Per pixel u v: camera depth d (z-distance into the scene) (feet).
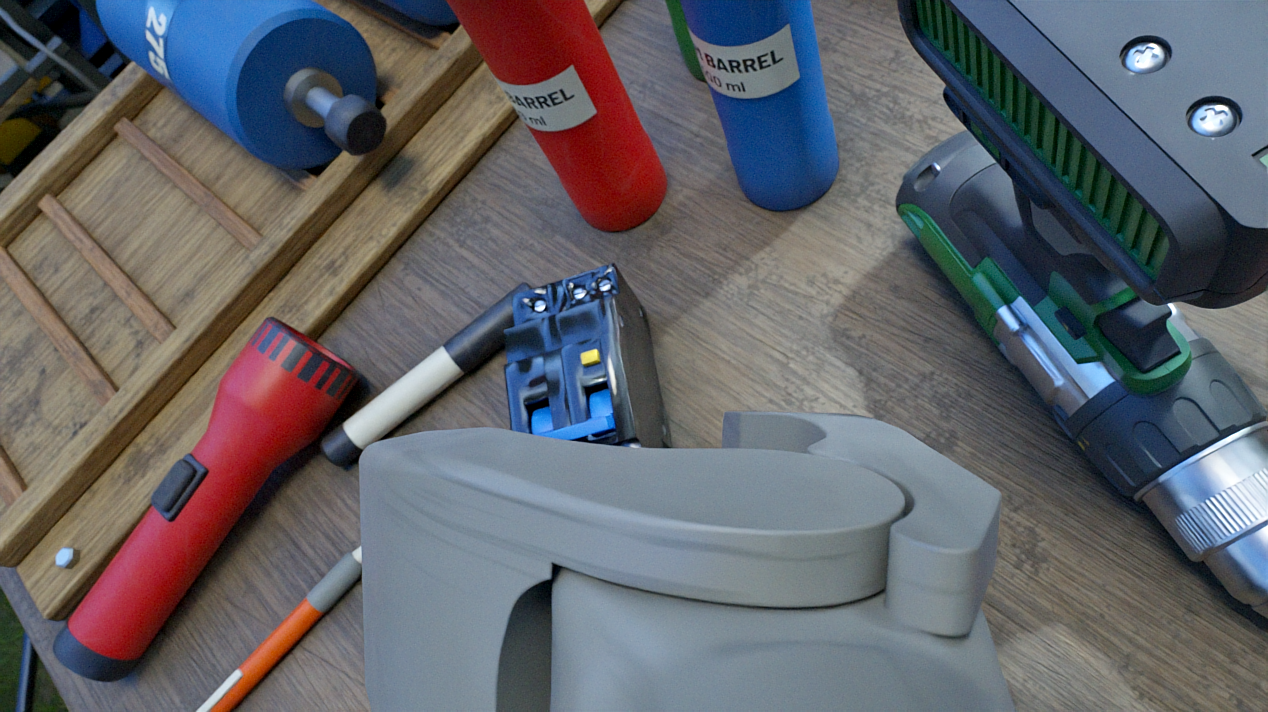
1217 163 0.482
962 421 1.191
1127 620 1.035
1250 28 0.498
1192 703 0.982
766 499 0.416
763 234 1.415
